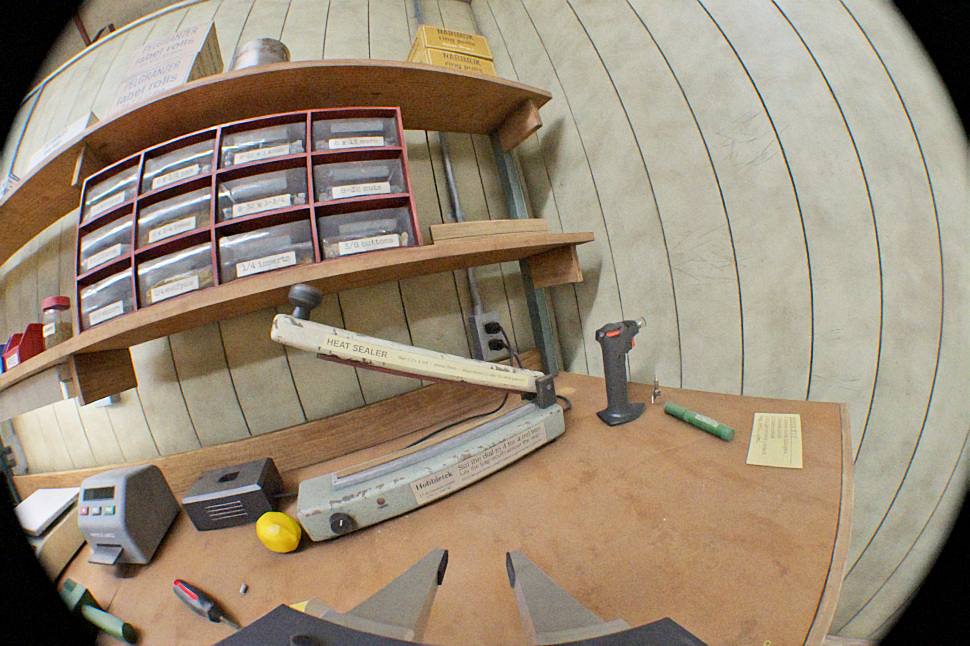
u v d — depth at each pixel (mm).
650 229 518
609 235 610
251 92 279
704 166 380
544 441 406
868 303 170
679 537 176
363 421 511
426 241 529
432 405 585
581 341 762
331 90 370
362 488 285
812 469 147
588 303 714
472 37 474
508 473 367
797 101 184
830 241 218
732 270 389
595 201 617
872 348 165
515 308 764
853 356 199
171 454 296
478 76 449
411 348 344
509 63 694
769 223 308
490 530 261
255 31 367
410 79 411
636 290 583
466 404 625
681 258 475
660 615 108
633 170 509
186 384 362
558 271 617
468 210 703
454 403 611
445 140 651
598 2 383
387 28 574
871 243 150
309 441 453
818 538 78
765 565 96
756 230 333
